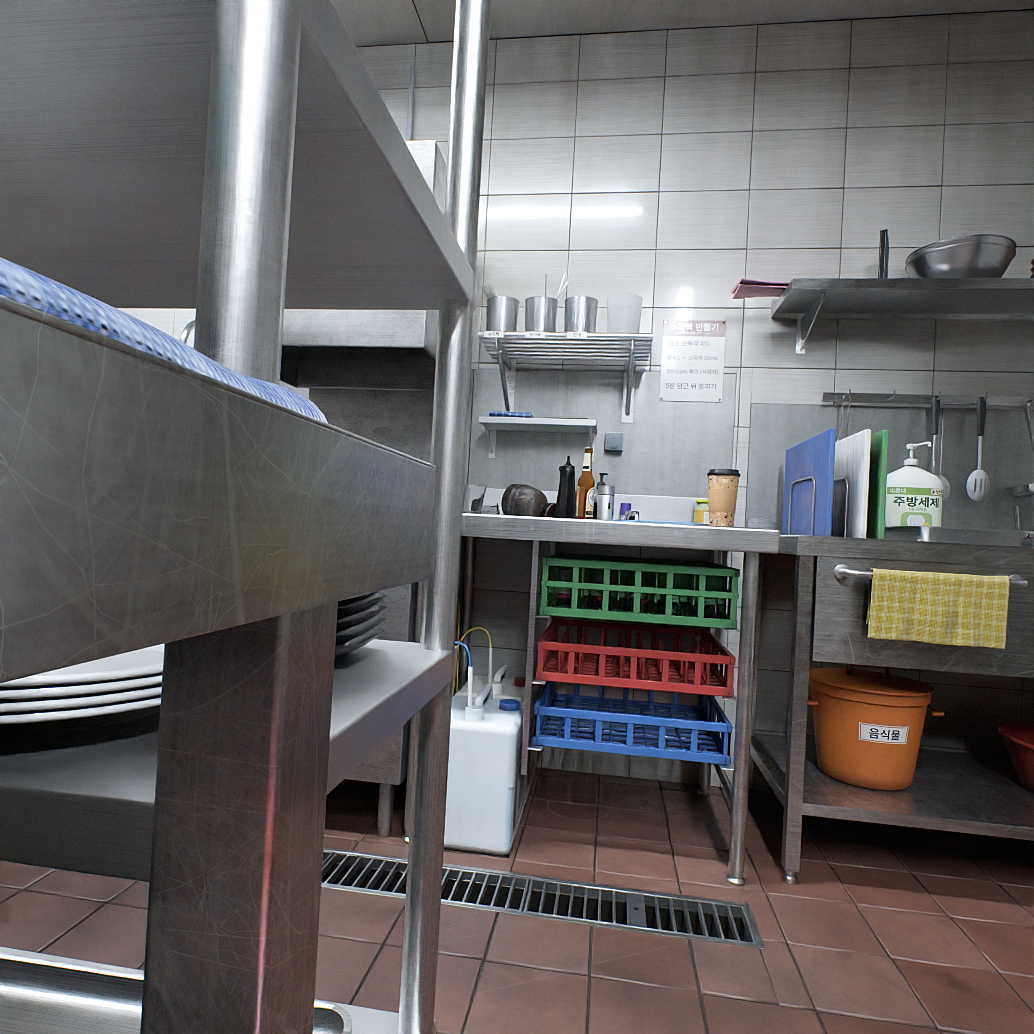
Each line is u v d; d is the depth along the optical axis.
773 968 1.325
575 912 1.592
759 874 1.700
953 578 1.543
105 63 0.361
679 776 2.301
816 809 1.652
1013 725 1.986
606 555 2.241
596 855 1.757
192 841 0.190
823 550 1.643
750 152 2.315
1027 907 1.610
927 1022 1.197
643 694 2.325
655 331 2.348
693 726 1.709
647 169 2.365
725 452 2.303
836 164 2.272
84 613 0.081
